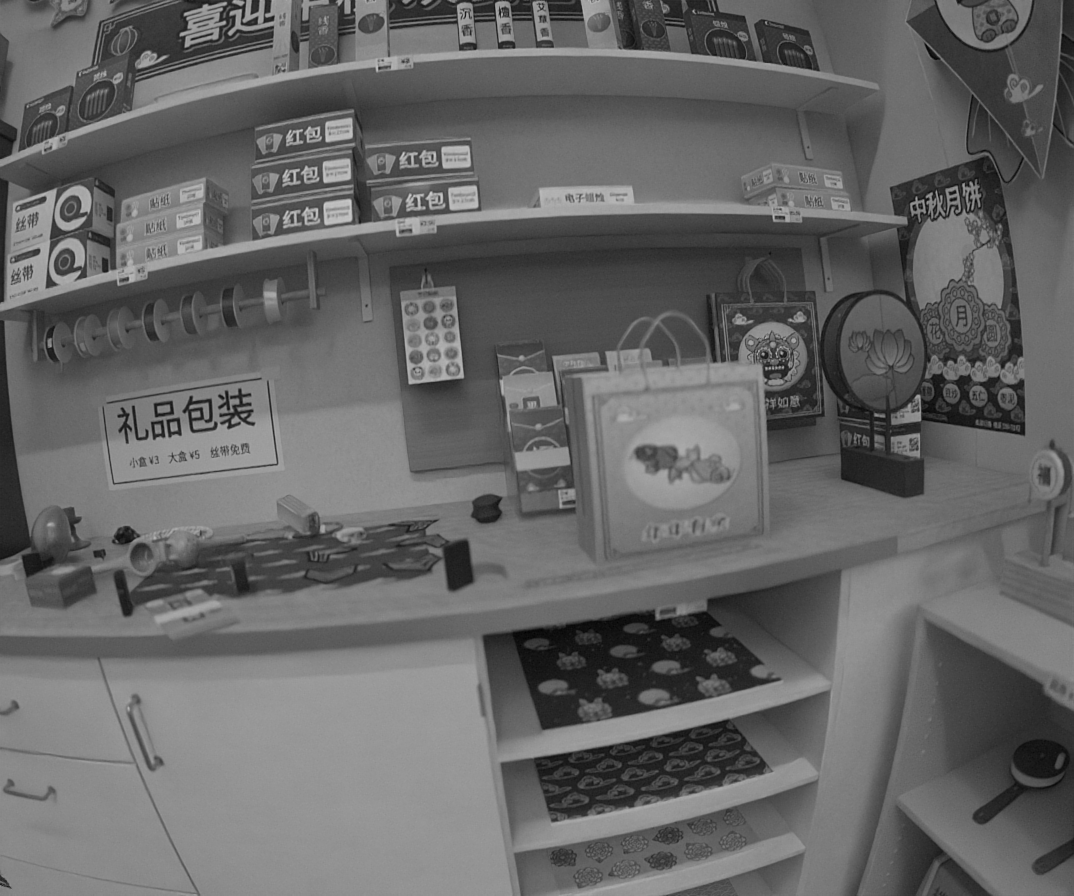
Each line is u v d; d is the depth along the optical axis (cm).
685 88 121.1
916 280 121.0
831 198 117.7
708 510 82.8
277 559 97.7
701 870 88.5
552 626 117.9
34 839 68.7
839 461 131.0
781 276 133.5
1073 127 62.7
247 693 70.7
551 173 126.1
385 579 84.5
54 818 68.9
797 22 127.9
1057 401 85.2
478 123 122.9
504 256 125.7
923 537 78.8
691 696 86.2
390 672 72.6
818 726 86.9
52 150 92.1
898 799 79.7
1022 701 82.6
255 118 111.9
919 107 104.5
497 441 129.9
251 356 122.9
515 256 125.9
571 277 127.8
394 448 129.0
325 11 108.9
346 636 69.9
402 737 73.8
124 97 96.1
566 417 119.1
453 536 104.1
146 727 69.4
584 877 90.5
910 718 78.0
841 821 87.9
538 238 127.0
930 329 119.3
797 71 109.4
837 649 82.3
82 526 121.5
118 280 98.4
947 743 80.4
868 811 88.6
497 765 77.6
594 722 82.9
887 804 80.6
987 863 57.8
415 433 127.7
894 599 82.8
